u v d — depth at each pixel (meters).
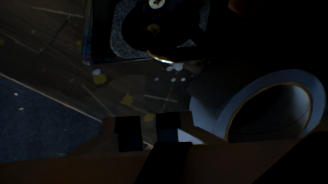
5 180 0.186
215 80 0.504
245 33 0.518
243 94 0.490
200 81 0.512
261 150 0.190
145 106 0.520
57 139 1.702
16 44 0.437
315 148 0.078
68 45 0.455
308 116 0.539
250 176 0.177
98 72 0.479
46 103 1.616
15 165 0.194
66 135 1.707
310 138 0.080
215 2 0.420
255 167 0.181
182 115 0.240
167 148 0.194
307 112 0.539
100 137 0.227
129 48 0.408
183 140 0.228
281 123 0.565
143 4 0.405
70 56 0.461
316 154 0.077
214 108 0.490
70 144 1.732
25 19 0.429
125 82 0.496
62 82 0.472
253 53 0.510
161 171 0.172
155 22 0.416
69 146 1.735
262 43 0.523
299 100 0.547
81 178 0.184
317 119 0.546
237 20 0.508
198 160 0.188
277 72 0.491
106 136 0.228
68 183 0.182
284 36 0.538
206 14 0.417
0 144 1.635
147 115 0.527
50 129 1.672
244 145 0.195
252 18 0.511
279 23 0.526
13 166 0.194
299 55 0.559
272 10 0.515
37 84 0.464
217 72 0.509
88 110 0.499
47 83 0.467
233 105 0.493
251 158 0.186
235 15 0.524
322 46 0.564
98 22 0.392
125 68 0.488
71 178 0.184
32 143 1.675
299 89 0.537
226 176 0.178
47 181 0.184
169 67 0.505
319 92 0.526
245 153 0.189
